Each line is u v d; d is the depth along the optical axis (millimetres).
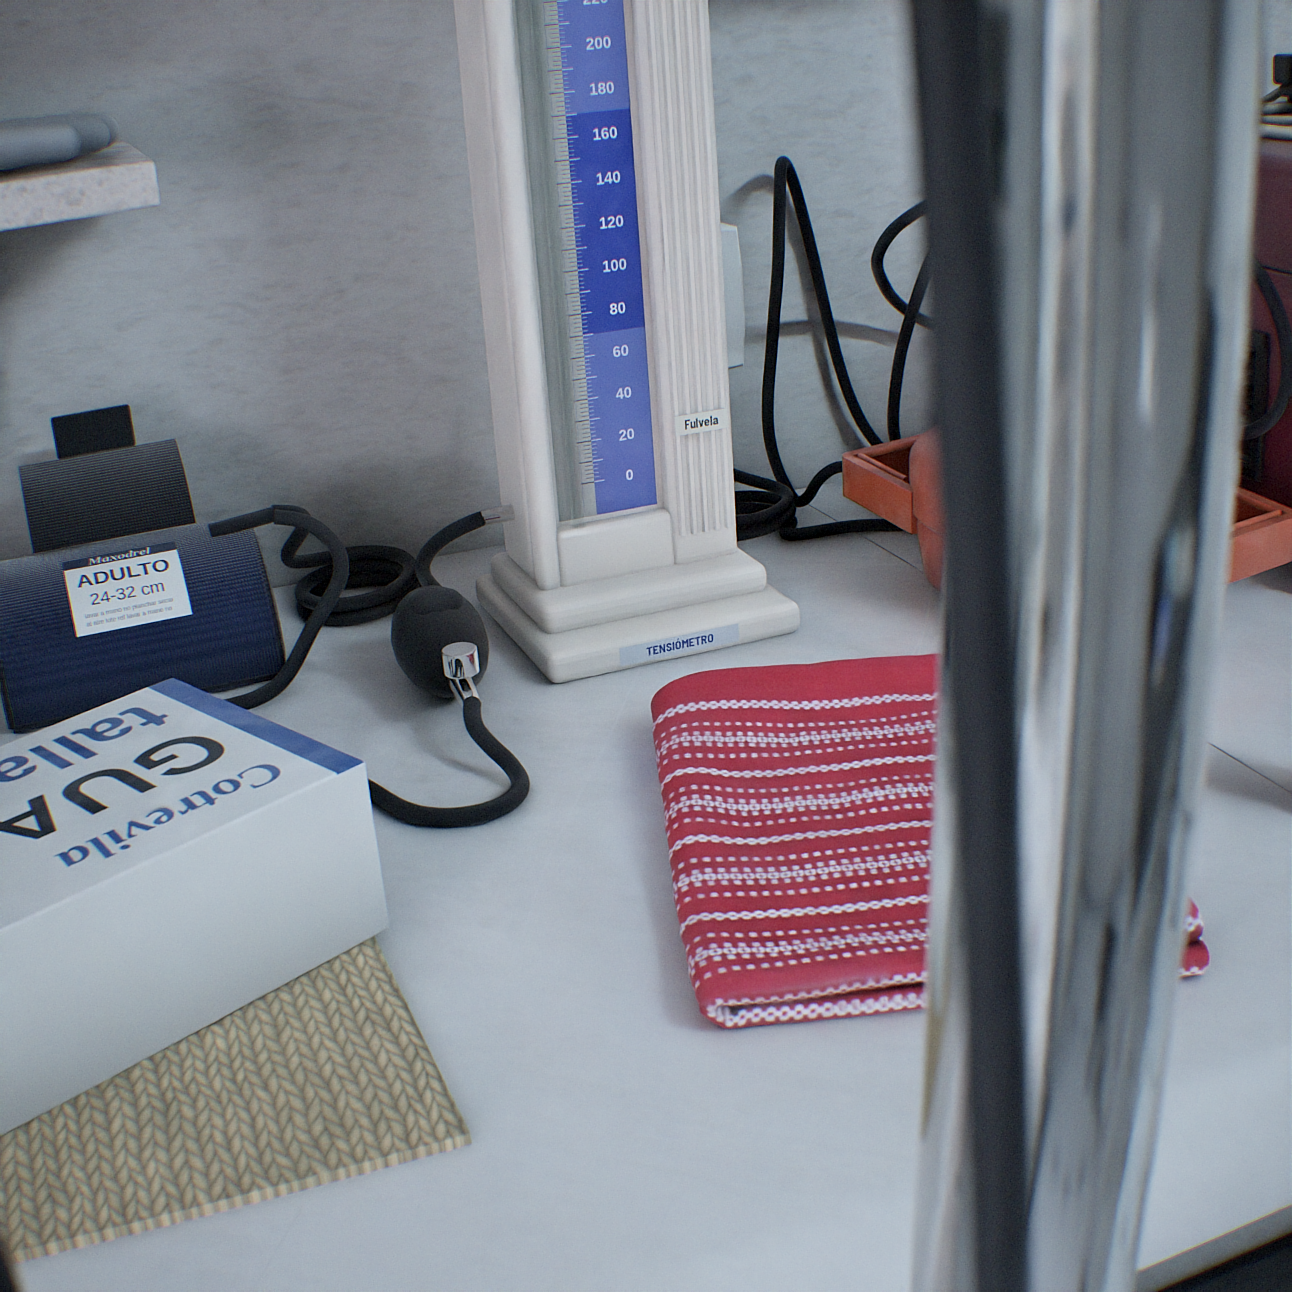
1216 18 114
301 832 540
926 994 165
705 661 788
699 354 789
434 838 646
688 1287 420
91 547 801
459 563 938
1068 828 142
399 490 932
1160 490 129
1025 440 130
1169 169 118
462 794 679
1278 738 673
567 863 622
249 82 826
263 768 553
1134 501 129
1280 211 783
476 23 717
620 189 756
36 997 478
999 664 76
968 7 65
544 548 794
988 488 72
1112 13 114
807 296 983
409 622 759
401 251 886
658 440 806
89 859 501
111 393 855
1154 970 151
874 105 956
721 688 705
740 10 907
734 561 823
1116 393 125
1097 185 119
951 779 79
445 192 884
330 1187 460
